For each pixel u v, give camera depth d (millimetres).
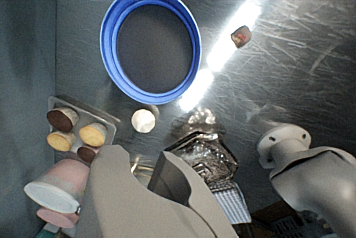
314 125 285
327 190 196
